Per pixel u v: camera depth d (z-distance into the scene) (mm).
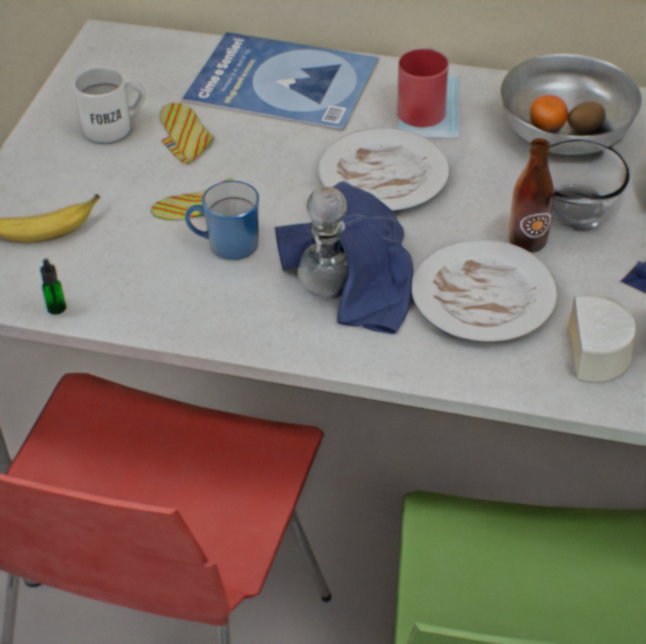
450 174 1984
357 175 1978
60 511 1499
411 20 2183
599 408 1647
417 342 1734
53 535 1573
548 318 1762
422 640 1345
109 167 2008
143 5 2292
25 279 1832
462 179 1976
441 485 2484
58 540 1582
